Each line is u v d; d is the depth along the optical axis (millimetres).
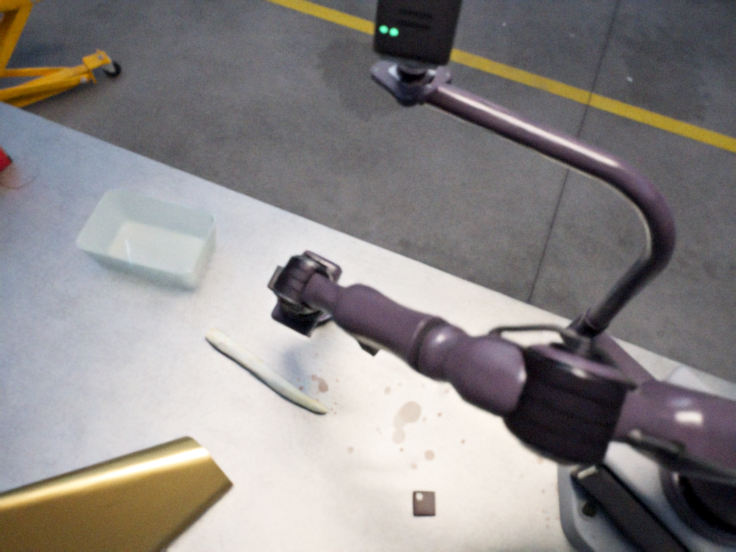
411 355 418
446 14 411
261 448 782
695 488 576
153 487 702
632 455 628
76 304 875
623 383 356
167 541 698
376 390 832
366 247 956
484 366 377
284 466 772
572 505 723
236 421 799
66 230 941
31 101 2201
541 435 348
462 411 824
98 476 686
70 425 784
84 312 869
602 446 350
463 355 389
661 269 544
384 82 518
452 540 737
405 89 514
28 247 921
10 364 823
